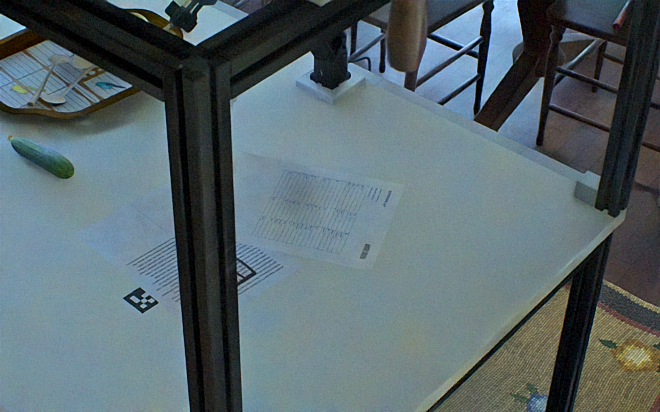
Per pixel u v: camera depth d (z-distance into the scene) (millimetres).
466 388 2851
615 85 3820
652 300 3088
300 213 1959
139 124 2138
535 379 2873
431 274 1854
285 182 2018
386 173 2039
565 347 2172
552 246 1904
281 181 2020
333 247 1898
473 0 3329
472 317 1785
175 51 1017
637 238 3268
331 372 1702
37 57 2298
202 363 1221
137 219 1944
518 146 2104
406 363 1716
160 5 2444
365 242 1907
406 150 2087
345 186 2009
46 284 1830
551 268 1866
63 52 2311
